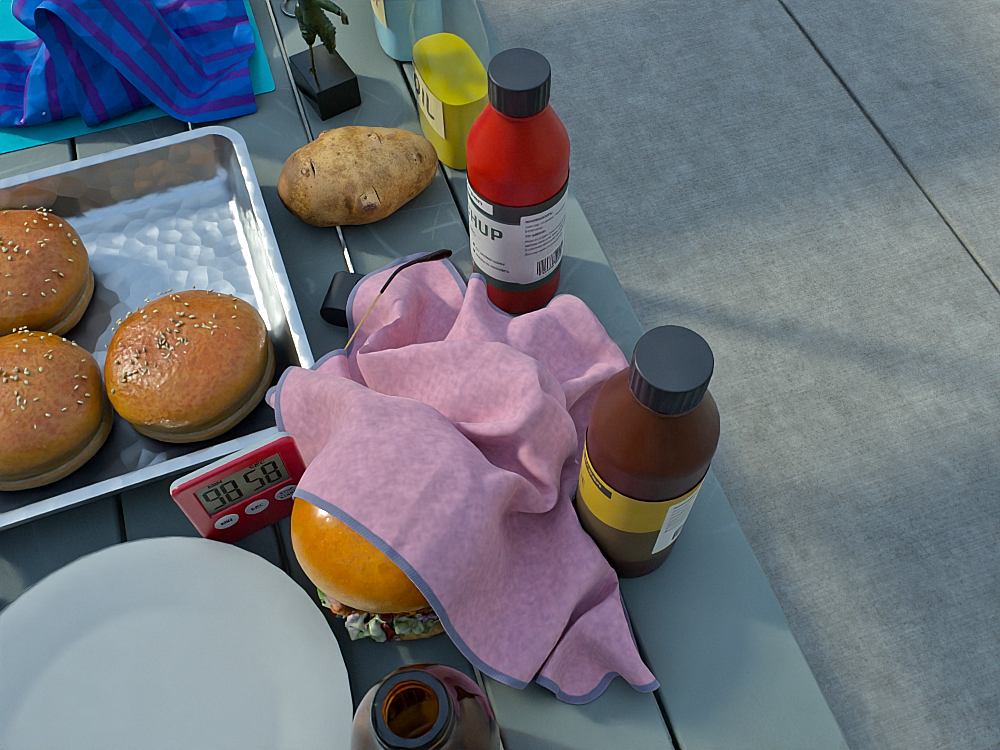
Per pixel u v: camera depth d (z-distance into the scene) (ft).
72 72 2.291
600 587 1.723
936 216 4.878
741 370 4.397
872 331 4.506
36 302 1.964
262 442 1.632
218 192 2.299
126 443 1.941
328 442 1.627
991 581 3.857
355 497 1.506
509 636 1.626
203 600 1.724
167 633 1.700
